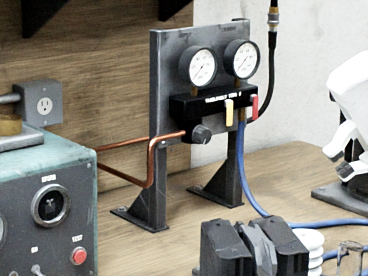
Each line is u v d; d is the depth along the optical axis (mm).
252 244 1252
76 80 1774
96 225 1439
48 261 1389
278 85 2207
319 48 2278
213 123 1708
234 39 1693
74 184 1387
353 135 1052
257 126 2191
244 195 1885
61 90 1699
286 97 2237
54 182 1361
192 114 1598
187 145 2020
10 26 1647
